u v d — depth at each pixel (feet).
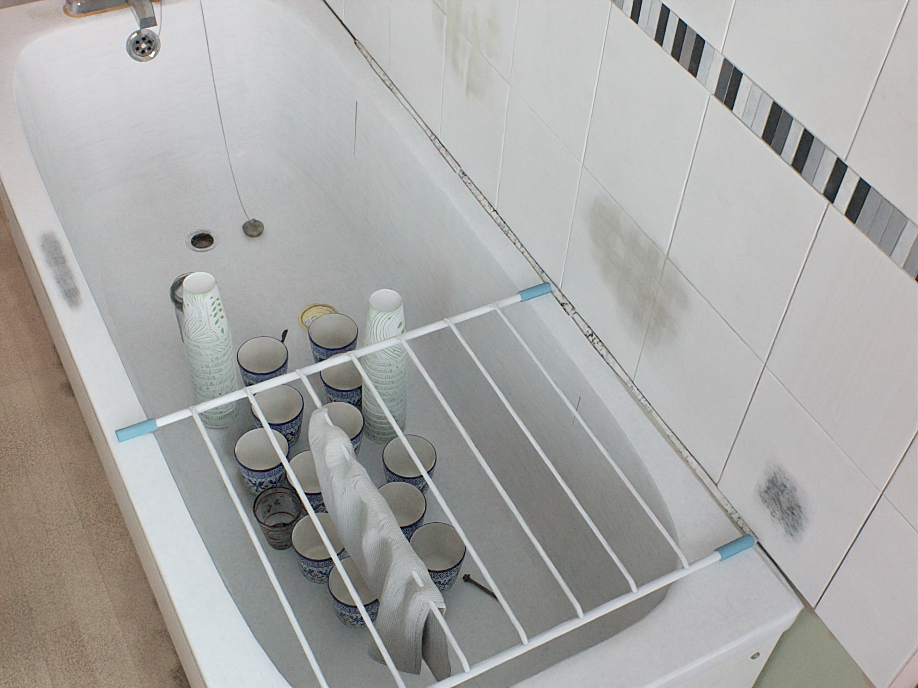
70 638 6.402
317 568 5.969
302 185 8.205
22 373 7.657
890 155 3.522
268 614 6.015
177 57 7.679
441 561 6.265
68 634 6.417
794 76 3.794
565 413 5.788
